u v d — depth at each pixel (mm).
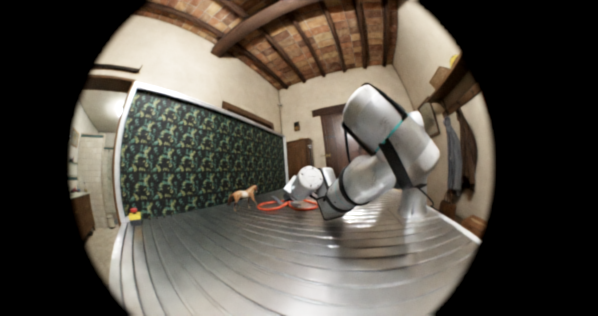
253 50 1474
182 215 557
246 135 1211
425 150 94
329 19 800
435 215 200
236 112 1634
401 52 824
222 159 944
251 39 1233
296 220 540
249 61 1729
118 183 252
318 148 2273
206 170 808
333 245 299
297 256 273
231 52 1425
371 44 1073
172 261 182
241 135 1149
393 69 1342
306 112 2396
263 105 2198
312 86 2312
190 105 686
